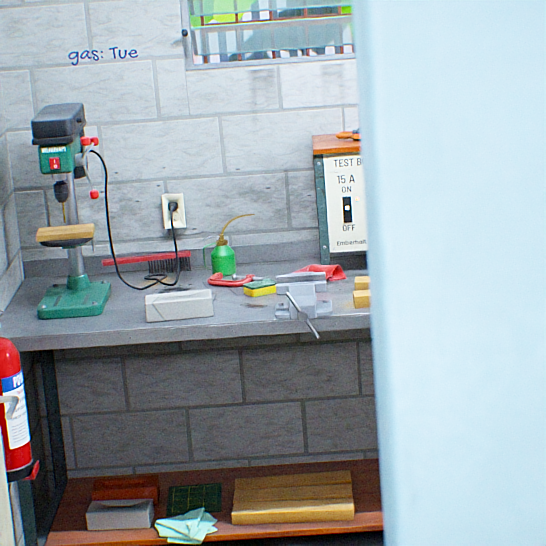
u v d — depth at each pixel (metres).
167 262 5.298
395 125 0.896
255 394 5.423
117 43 5.123
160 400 5.431
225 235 5.284
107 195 5.252
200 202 5.254
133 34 5.115
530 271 0.917
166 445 5.475
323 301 4.702
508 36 0.883
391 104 0.893
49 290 5.006
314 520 4.946
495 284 0.919
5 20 5.109
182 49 5.127
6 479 3.893
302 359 5.390
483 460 0.946
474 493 0.952
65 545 4.921
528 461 0.946
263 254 5.288
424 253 0.915
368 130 0.977
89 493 5.313
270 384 5.414
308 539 5.277
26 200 5.259
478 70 0.888
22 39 5.124
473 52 0.885
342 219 5.005
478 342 0.928
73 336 4.643
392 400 0.939
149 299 4.710
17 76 5.154
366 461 5.407
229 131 5.193
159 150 5.212
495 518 0.955
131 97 5.167
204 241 5.288
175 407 5.440
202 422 5.452
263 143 5.201
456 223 0.910
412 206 0.908
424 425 0.941
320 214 5.001
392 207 0.908
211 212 5.262
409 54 0.886
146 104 5.173
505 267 0.917
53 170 4.747
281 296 4.858
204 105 5.172
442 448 0.944
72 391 5.428
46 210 5.268
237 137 5.197
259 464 5.489
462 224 0.910
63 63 5.143
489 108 0.893
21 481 4.793
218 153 5.212
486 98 0.892
